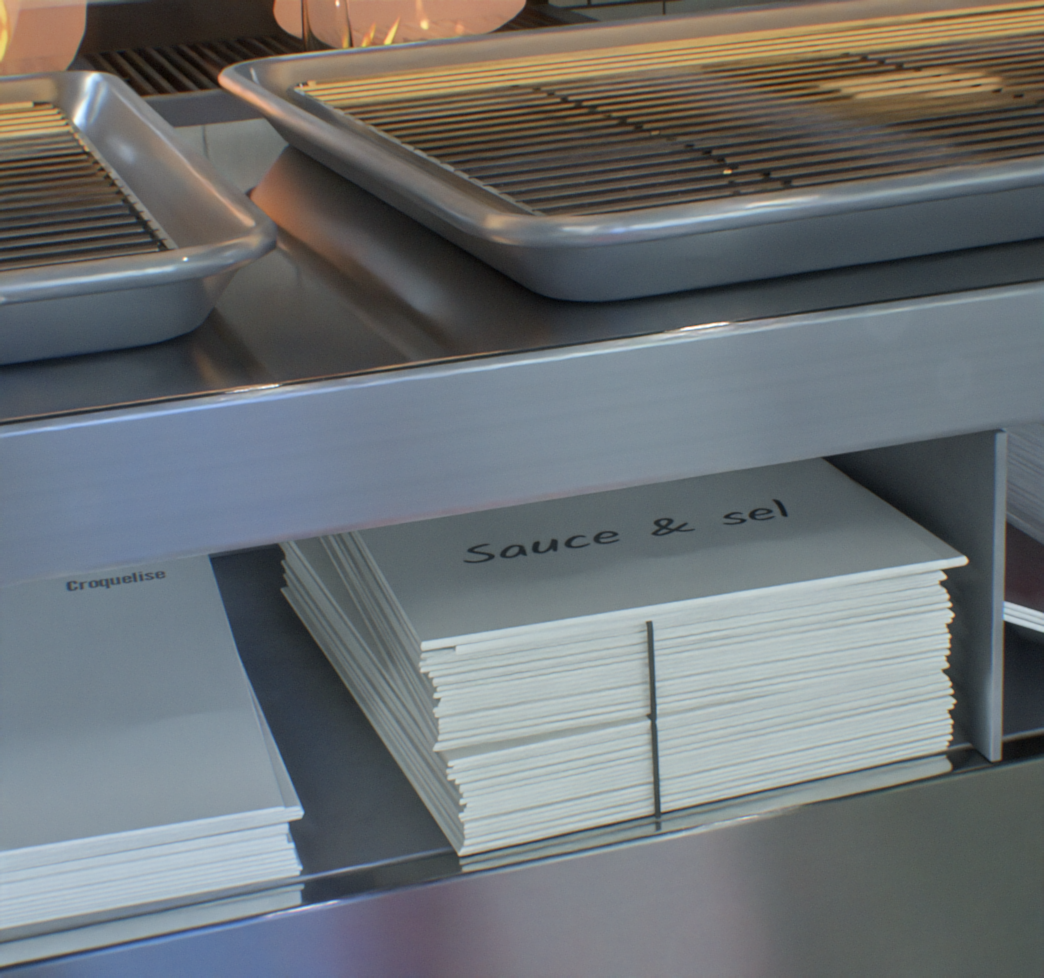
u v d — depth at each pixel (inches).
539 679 19.80
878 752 21.20
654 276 19.45
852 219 19.74
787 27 31.14
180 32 120.45
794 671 20.55
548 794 20.12
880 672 20.78
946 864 21.34
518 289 20.30
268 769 20.08
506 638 19.40
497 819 19.99
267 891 19.62
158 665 22.47
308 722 22.87
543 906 20.08
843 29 30.27
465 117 25.36
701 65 28.21
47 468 17.41
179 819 19.25
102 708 21.54
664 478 19.13
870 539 20.94
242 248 18.53
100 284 17.99
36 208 21.62
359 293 20.48
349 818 20.81
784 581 20.06
